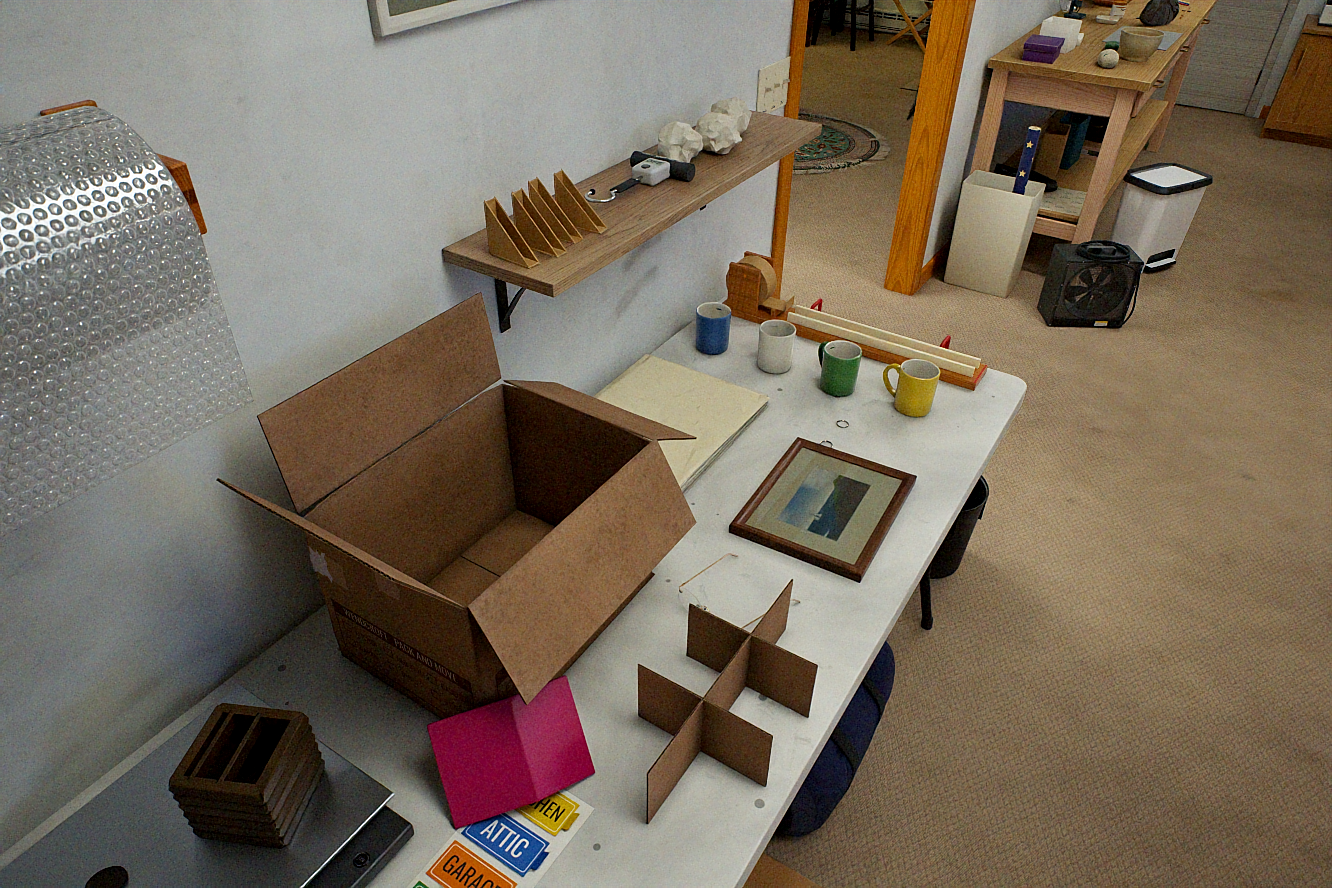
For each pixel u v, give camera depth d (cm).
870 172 510.3
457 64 127.5
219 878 99.5
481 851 107.5
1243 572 253.0
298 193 112.6
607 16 152.1
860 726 186.6
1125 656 227.8
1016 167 432.9
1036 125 498.7
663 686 116.0
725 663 127.7
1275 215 467.1
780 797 113.8
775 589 143.2
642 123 171.7
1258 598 244.9
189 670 123.4
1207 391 329.1
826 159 524.5
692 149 166.8
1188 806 194.4
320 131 112.3
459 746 110.7
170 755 111.9
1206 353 351.3
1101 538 263.6
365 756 117.7
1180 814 192.9
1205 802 195.2
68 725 110.3
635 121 169.5
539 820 110.6
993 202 367.8
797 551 148.0
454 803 109.8
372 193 122.4
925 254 387.1
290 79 106.4
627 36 158.6
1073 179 420.7
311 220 115.6
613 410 143.4
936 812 192.4
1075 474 288.0
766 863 176.4
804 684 120.3
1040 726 210.4
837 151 536.8
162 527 112.2
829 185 492.8
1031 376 335.7
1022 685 220.0
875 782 198.0
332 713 123.1
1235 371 340.7
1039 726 210.4
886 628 137.3
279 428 109.5
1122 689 219.4
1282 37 577.4
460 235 139.8
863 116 596.5
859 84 660.2
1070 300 365.6
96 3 86.4
